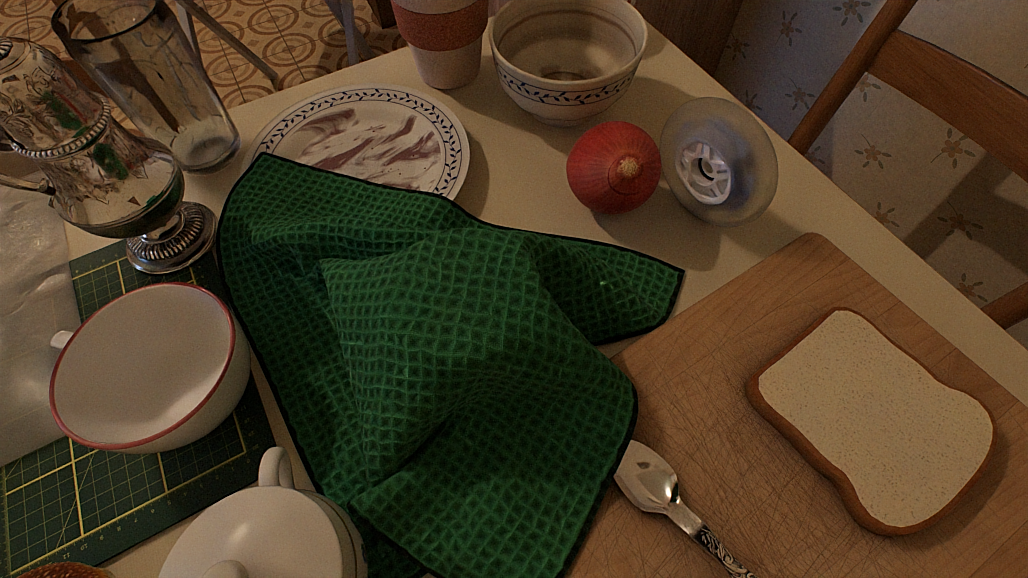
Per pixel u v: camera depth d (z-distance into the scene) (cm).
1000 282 81.3
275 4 188.5
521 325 26.5
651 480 29.8
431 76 48.8
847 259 37.0
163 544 30.7
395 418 27.2
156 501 31.6
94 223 33.4
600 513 29.1
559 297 33.6
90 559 30.1
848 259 37.0
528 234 30.8
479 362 25.9
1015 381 34.0
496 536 28.0
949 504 27.6
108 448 27.3
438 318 26.7
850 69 67.0
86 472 32.6
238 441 33.3
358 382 29.5
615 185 36.0
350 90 47.8
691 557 27.9
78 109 29.6
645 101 48.5
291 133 45.5
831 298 35.5
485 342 26.0
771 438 30.9
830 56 90.1
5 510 31.6
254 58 154.1
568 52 48.9
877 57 64.9
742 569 26.4
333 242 37.2
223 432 33.6
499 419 30.3
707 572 27.5
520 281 27.7
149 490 31.9
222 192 44.4
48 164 30.6
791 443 30.5
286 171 43.4
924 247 89.7
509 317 26.6
